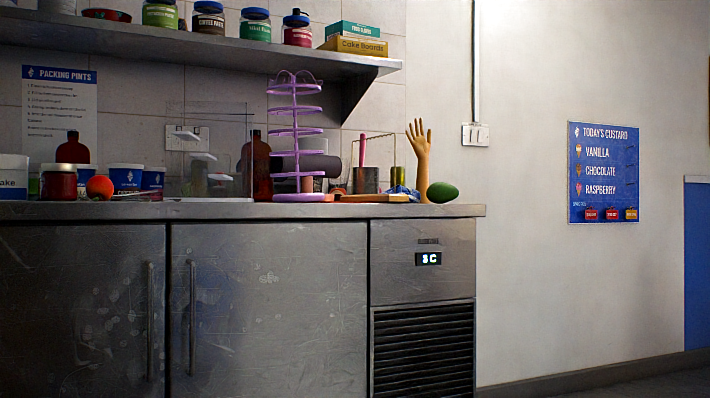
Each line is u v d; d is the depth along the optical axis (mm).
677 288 3345
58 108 1896
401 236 1737
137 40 1771
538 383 2831
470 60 2673
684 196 3381
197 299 1458
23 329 1284
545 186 2880
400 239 1735
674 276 3333
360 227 1672
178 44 1814
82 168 1709
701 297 3447
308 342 1595
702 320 3449
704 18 3483
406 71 2513
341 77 2270
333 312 1630
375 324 1700
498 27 2751
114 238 1371
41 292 1301
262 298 1536
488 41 2722
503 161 2758
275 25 2241
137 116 2008
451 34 2625
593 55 3044
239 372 1506
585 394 2908
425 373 1783
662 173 3292
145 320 1401
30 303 1290
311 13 2311
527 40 2834
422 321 1782
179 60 2013
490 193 2720
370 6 2434
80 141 1925
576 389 2949
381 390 1720
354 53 2088
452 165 2621
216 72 2135
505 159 2764
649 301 3232
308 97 2302
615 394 2909
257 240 1531
